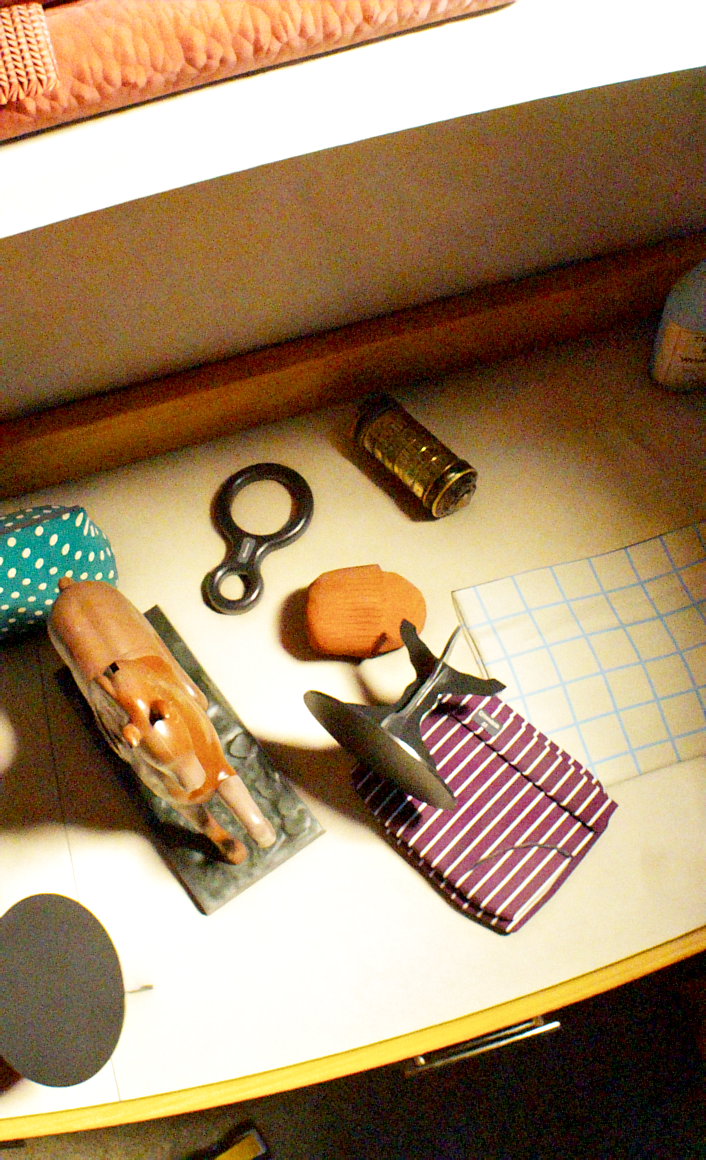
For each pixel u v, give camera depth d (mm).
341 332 811
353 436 804
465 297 817
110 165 248
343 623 681
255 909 616
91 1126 535
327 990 578
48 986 518
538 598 723
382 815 626
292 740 684
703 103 708
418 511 782
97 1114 540
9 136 248
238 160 258
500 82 258
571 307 827
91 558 712
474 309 808
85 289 707
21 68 224
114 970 521
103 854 649
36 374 766
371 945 593
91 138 249
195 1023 573
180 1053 562
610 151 728
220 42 239
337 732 632
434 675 621
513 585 733
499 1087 1207
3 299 693
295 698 703
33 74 224
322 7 240
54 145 249
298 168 668
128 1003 585
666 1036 1210
